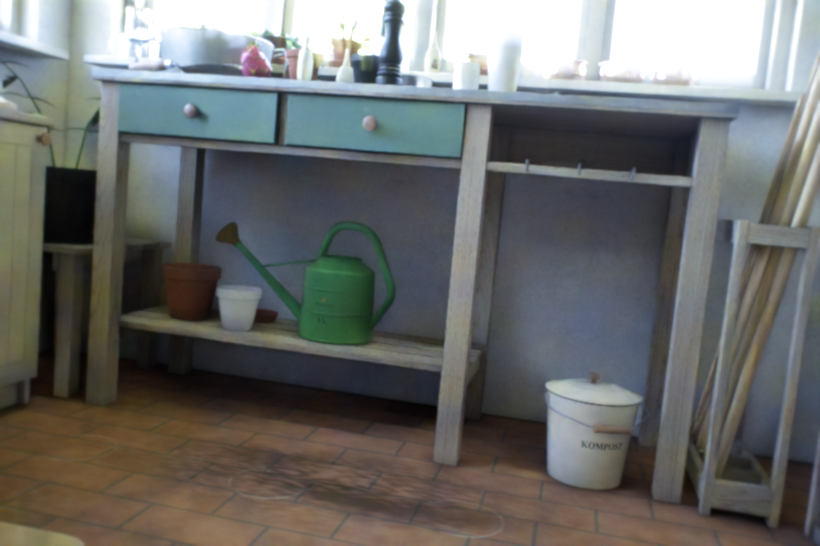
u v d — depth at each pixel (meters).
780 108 1.935
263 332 1.960
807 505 1.668
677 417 1.592
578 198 2.068
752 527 1.517
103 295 1.890
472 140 1.648
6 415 1.782
